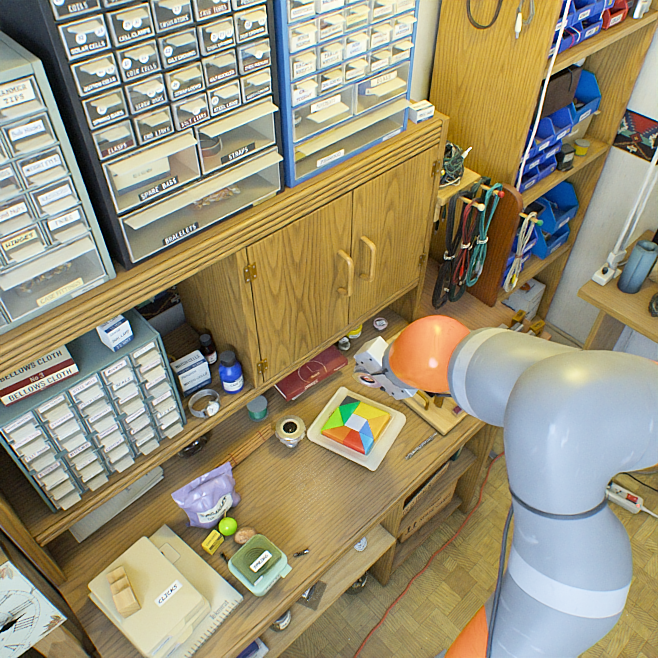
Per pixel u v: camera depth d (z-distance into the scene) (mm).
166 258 942
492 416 815
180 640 1101
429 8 1477
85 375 983
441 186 1434
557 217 2130
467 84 1508
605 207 2089
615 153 1964
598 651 1779
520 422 639
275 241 1087
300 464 1404
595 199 2102
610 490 2091
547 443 615
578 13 1367
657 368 653
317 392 1543
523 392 646
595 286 1791
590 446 609
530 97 1399
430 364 965
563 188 2108
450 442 1453
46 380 953
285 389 1467
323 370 1509
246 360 1267
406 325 1708
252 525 1302
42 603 877
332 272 1272
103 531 1285
